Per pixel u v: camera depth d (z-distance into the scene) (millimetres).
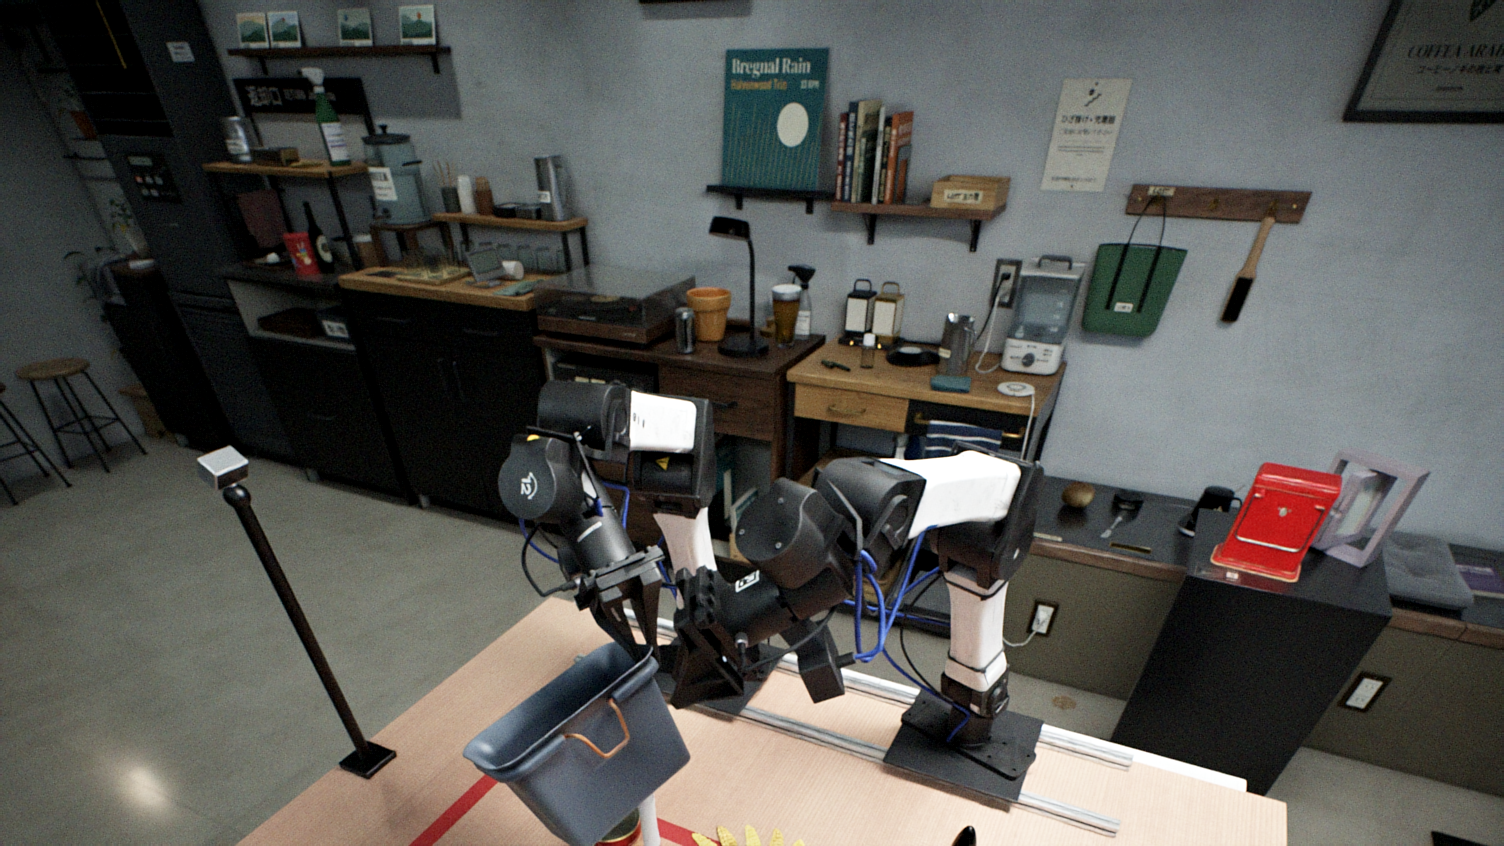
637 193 2488
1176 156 1864
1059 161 1965
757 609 645
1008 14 1839
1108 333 2074
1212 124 1802
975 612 887
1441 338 1858
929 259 2236
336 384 3115
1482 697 1902
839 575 621
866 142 1997
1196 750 1785
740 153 2250
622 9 2185
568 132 2464
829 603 640
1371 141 1708
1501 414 1896
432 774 1140
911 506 624
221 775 2178
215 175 2900
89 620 2783
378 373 2985
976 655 948
